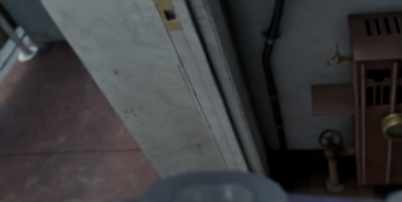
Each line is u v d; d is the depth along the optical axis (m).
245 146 1.171
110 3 0.947
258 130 1.287
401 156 1.126
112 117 1.817
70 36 1.032
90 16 0.980
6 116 1.938
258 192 0.072
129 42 1.032
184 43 0.902
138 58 1.070
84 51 1.067
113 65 1.097
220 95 1.000
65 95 1.973
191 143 1.335
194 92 1.020
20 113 1.937
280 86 1.191
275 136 1.369
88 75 2.049
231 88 0.997
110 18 0.980
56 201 1.558
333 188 1.393
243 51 1.102
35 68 2.162
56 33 2.157
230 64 0.963
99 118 1.826
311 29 1.029
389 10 0.969
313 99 1.108
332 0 0.961
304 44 1.067
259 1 0.979
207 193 0.070
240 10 1.003
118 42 1.034
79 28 1.010
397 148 1.101
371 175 1.208
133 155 1.649
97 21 0.990
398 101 1.188
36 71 2.143
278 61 1.119
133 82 1.140
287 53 1.095
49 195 1.583
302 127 1.322
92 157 1.677
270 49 1.051
